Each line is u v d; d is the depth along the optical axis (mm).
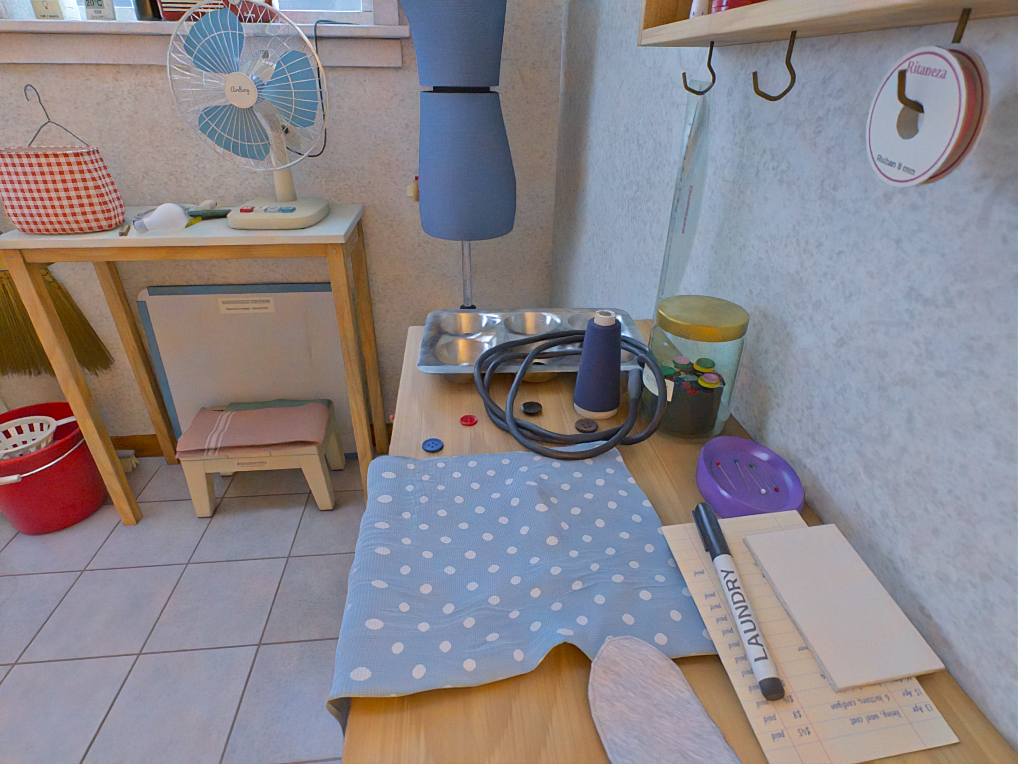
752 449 471
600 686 304
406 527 408
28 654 1180
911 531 347
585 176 1157
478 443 512
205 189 1422
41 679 1131
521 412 560
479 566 377
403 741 283
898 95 258
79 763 995
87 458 1502
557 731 288
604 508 427
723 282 578
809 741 282
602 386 533
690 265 657
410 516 419
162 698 1099
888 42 349
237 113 1142
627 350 622
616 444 484
